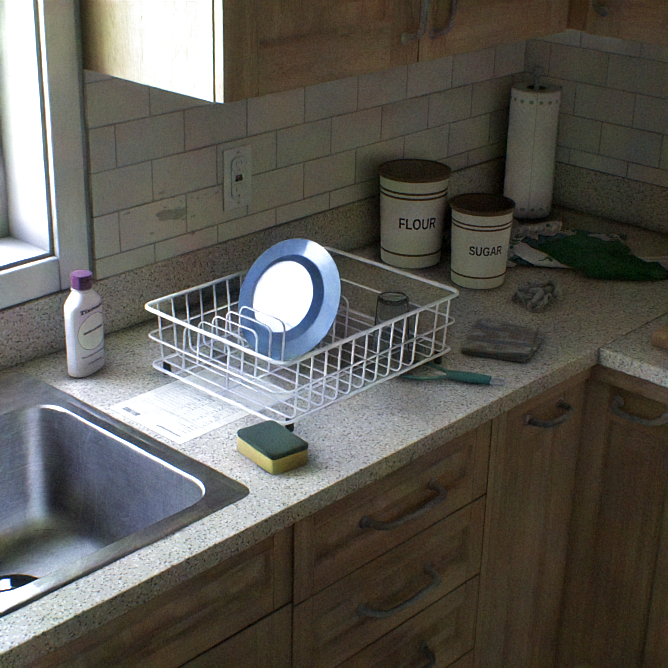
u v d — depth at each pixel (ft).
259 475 5.965
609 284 8.316
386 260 8.570
